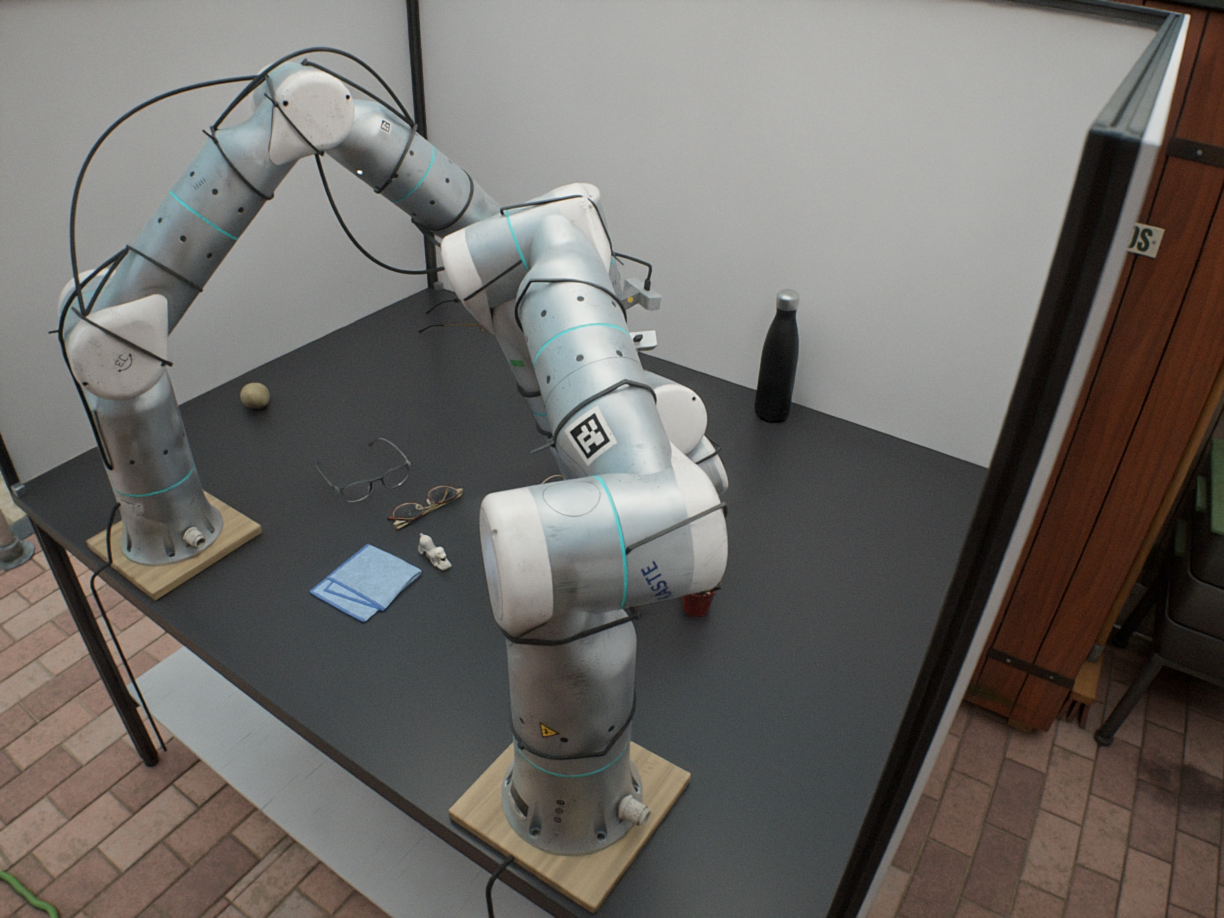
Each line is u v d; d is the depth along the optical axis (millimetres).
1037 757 1916
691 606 1197
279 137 1005
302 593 1221
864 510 1431
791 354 1575
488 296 955
